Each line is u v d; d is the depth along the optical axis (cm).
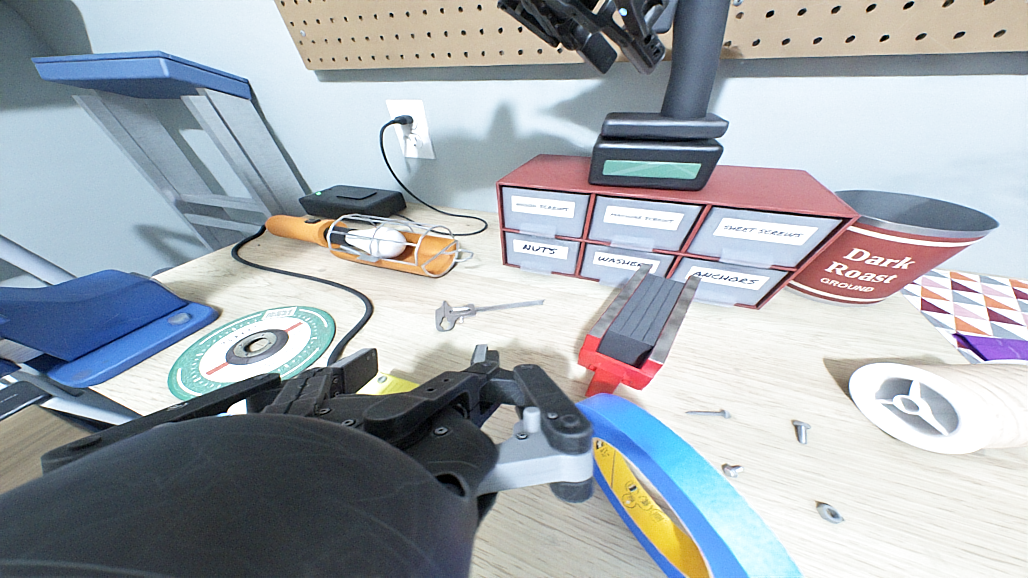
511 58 38.3
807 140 36.6
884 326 33.1
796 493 20.4
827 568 17.4
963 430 19.3
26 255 54.6
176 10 50.8
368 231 41.0
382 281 42.0
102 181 79.7
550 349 31.3
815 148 37.0
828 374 28.1
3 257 53.0
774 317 34.6
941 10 25.5
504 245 42.0
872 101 32.4
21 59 65.0
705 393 26.8
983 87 29.2
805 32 28.8
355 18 40.7
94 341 30.3
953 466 21.6
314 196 58.6
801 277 36.5
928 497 20.1
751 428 24.1
